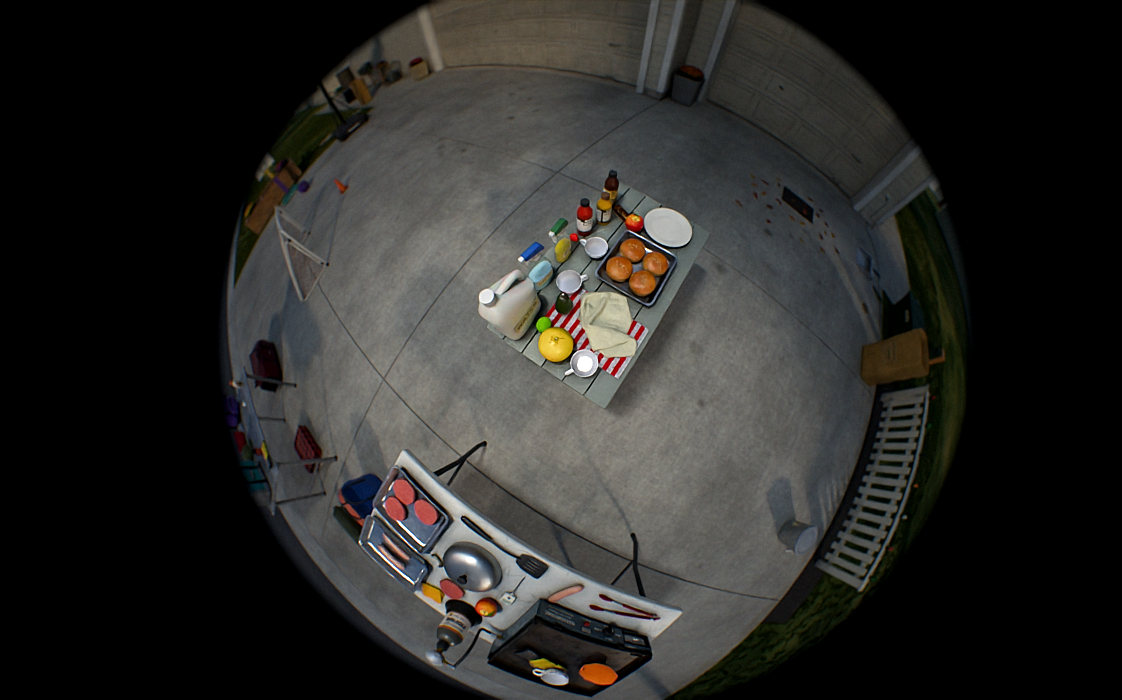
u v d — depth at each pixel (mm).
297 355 1414
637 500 1357
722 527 1310
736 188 2013
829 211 2118
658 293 959
